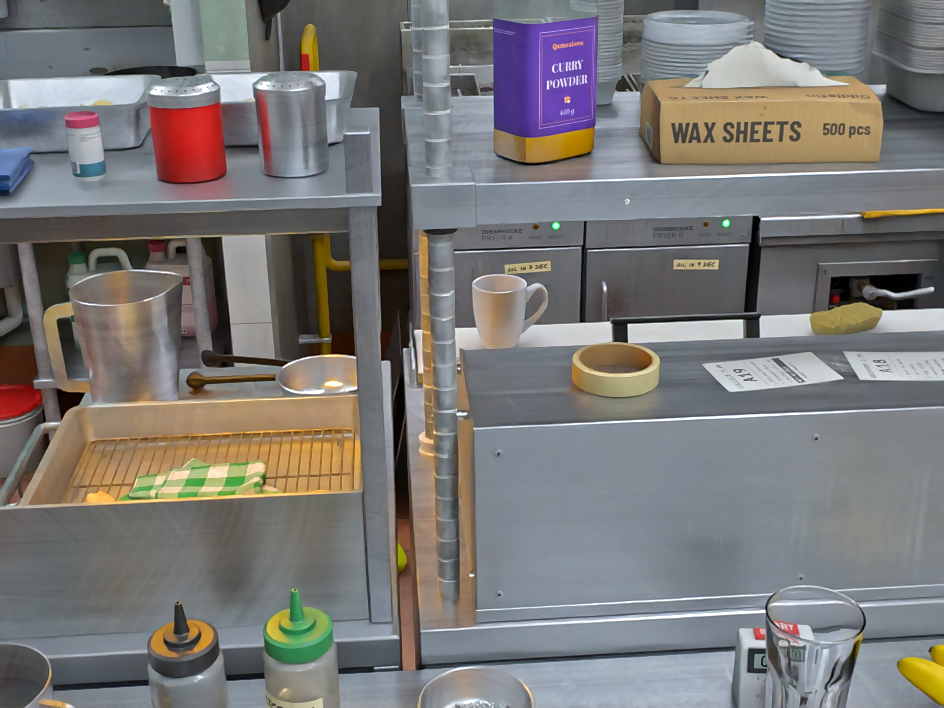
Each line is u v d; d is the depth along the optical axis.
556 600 1.306
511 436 1.225
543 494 1.253
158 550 1.295
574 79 1.192
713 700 1.251
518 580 1.292
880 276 3.283
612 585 1.304
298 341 3.595
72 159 1.196
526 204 1.157
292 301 3.430
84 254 3.484
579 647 1.321
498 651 1.315
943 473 1.280
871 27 3.752
